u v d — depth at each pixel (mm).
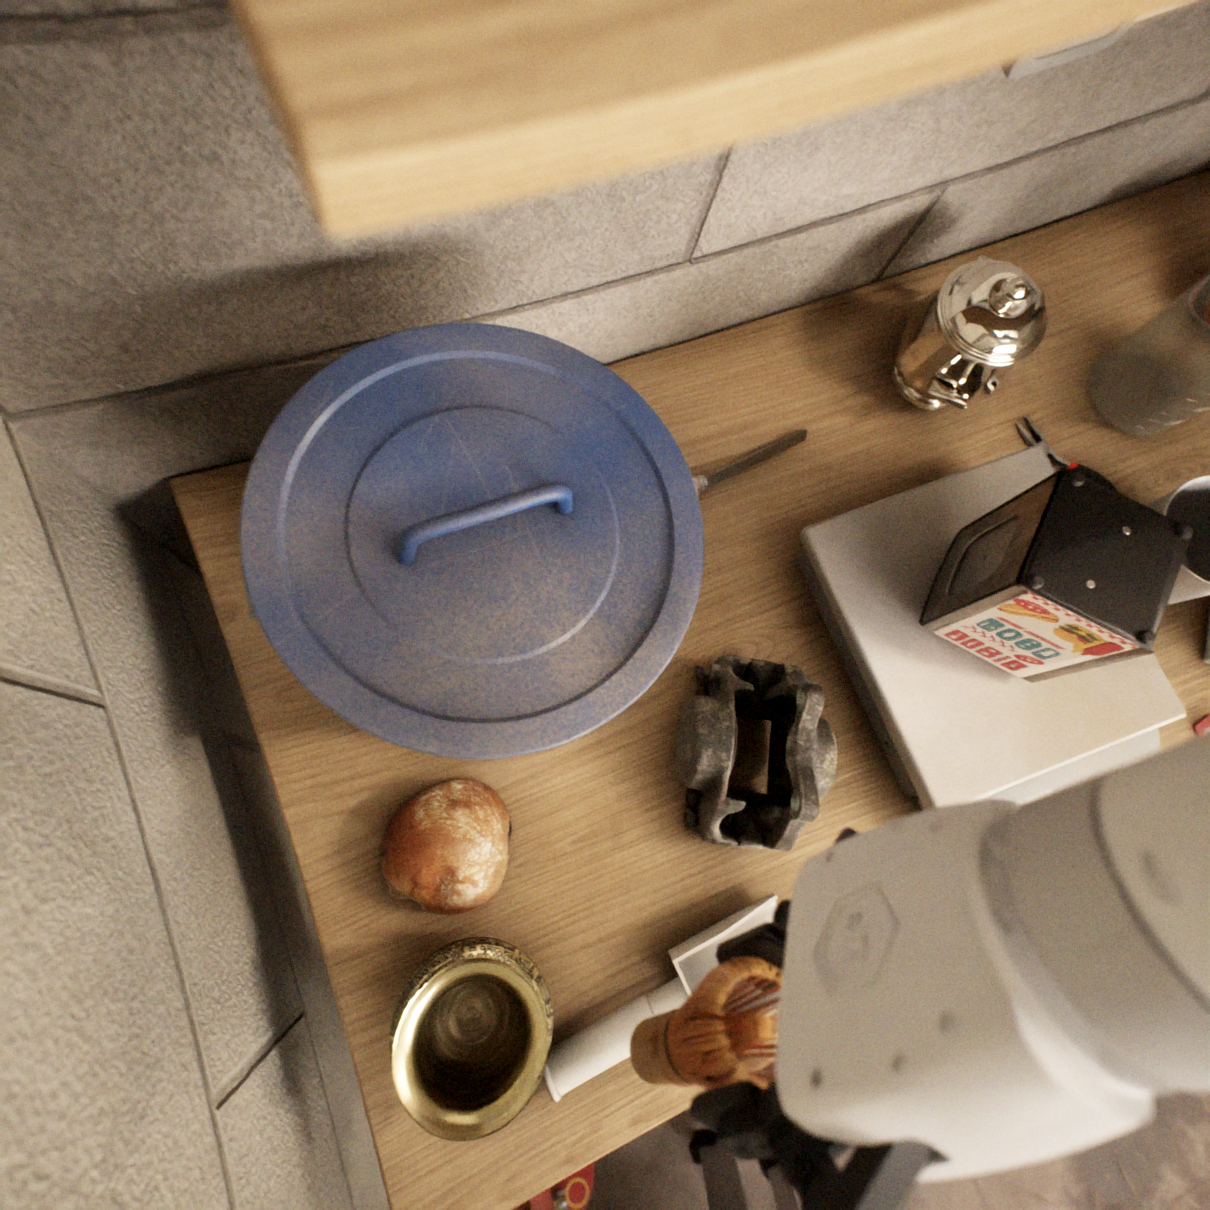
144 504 733
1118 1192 1565
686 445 784
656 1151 1453
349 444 486
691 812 688
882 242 792
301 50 153
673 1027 382
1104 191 895
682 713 697
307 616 460
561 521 494
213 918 596
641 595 494
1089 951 217
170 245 479
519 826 680
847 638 697
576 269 634
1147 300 900
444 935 653
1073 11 194
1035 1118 234
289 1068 658
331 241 516
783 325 829
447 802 627
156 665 665
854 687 740
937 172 719
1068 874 223
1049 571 576
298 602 460
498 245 574
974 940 249
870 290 854
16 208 431
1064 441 849
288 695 674
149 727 601
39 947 385
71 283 483
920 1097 246
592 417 515
